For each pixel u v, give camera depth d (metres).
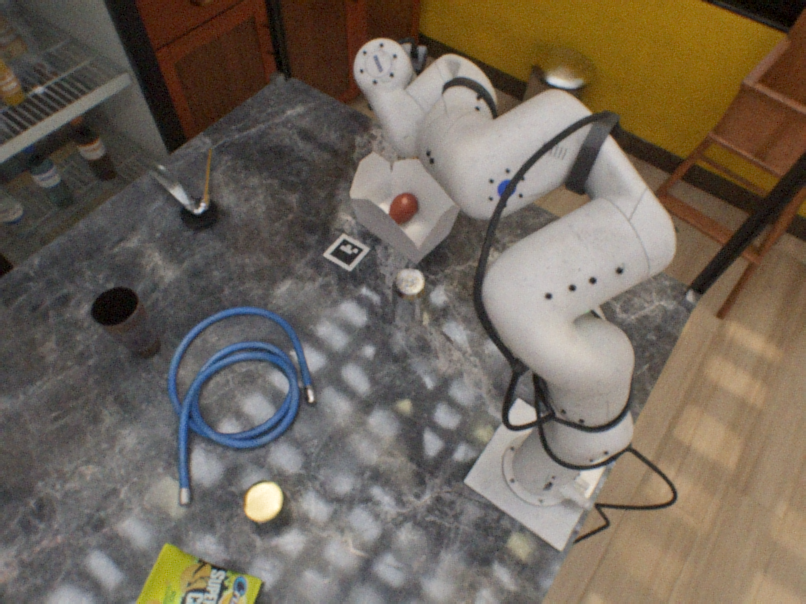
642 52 2.079
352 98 2.418
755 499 1.638
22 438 0.943
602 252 0.446
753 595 1.498
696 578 1.517
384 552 0.870
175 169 1.291
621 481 1.653
